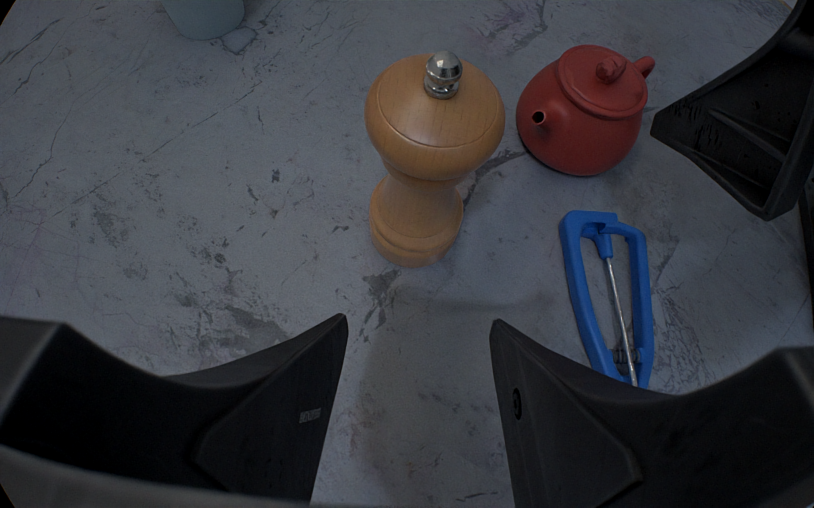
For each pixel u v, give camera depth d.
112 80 0.304
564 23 0.366
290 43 0.329
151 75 0.308
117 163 0.278
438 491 0.222
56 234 0.255
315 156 0.292
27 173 0.269
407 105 0.152
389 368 0.244
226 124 0.296
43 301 0.239
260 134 0.295
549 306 0.266
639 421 0.051
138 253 0.256
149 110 0.296
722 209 0.307
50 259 0.249
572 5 0.378
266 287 0.256
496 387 0.132
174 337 0.240
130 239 0.259
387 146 0.155
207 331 0.243
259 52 0.324
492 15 0.361
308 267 0.262
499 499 0.223
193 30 0.313
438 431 0.234
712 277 0.284
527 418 0.098
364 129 0.304
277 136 0.296
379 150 0.161
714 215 0.304
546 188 0.298
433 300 0.261
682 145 0.179
